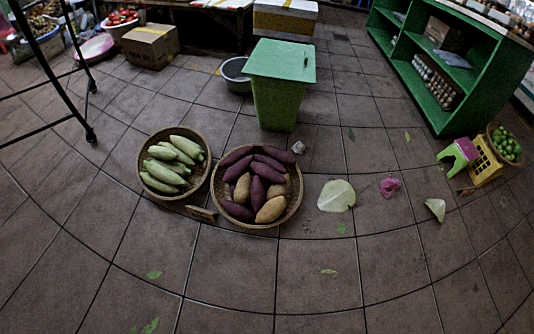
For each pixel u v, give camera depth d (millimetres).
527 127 1060
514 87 744
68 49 735
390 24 2480
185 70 1096
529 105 1128
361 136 931
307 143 840
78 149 309
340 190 609
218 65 1239
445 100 1110
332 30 2337
